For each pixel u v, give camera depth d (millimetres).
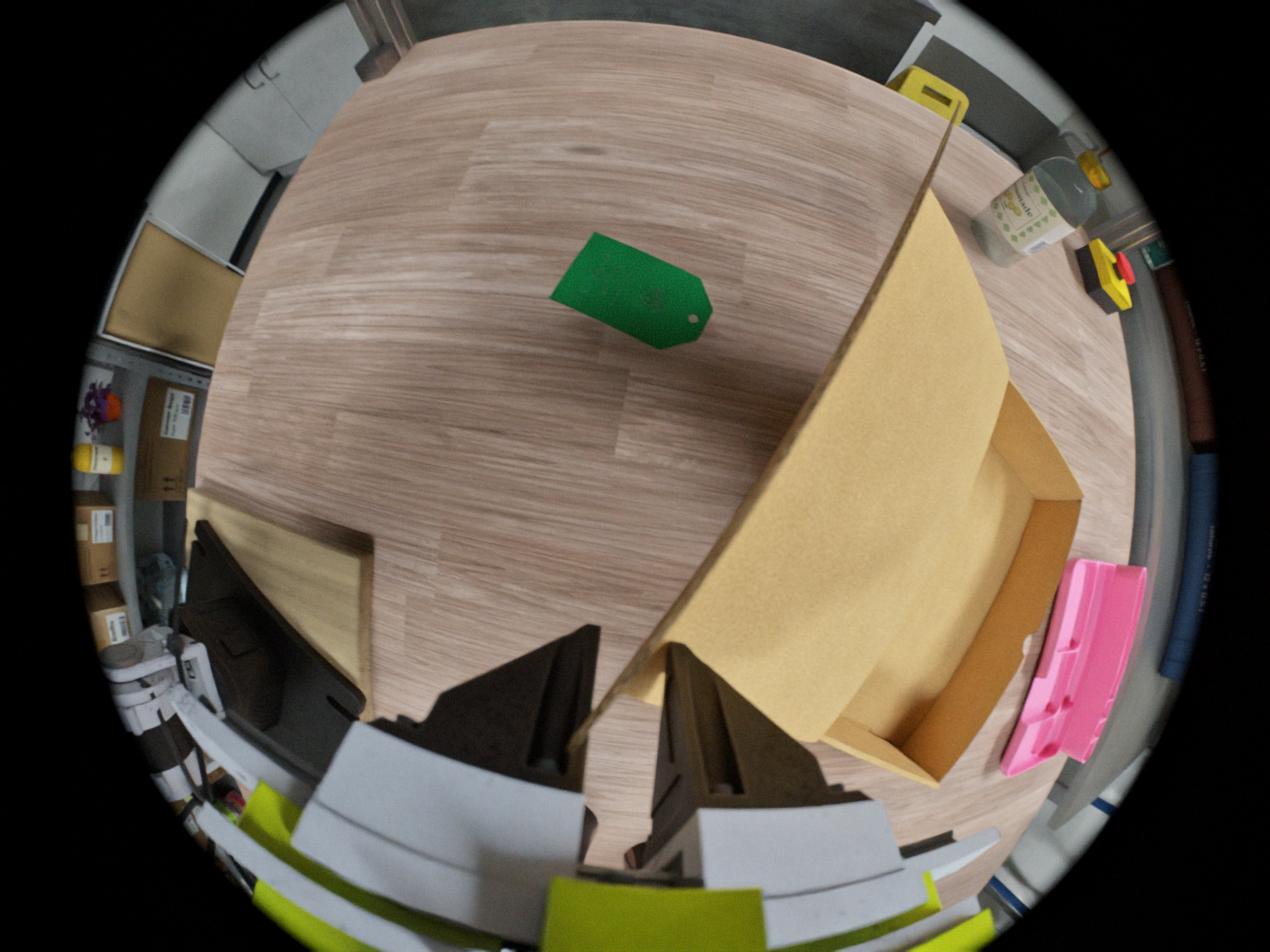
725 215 250
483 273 243
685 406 246
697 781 70
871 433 138
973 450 178
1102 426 264
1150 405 269
